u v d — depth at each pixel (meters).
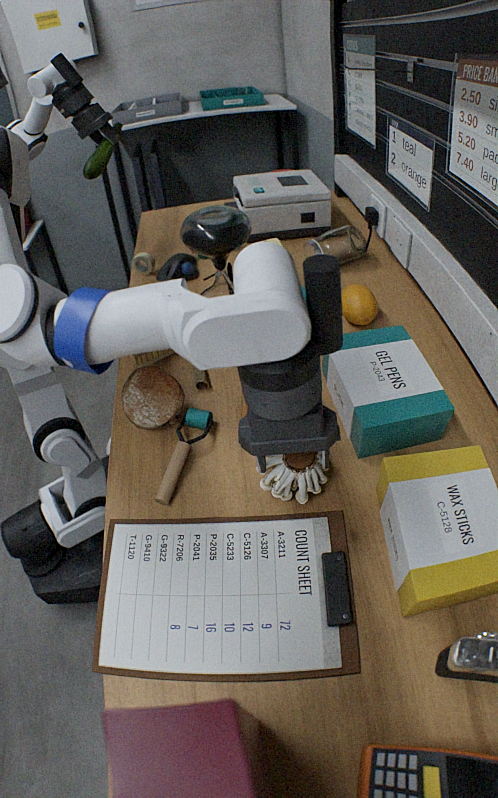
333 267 0.386
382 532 0.574
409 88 0.678
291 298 0.371
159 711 0.188
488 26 0.434
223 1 1.466
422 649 0.453
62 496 1.411
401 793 0.321
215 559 0.568
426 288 0.819
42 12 1.338
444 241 0.749
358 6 0.757
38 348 0.414
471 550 0.461
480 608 0.473
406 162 0.811
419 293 0.933
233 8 1.493
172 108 1.570
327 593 0.514
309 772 0.366
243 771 0.163
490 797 0.312
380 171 0.966
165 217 1.313
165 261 1.113
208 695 0.447
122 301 0.407
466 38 0.475
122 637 0.499
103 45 1.553
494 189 0.535
